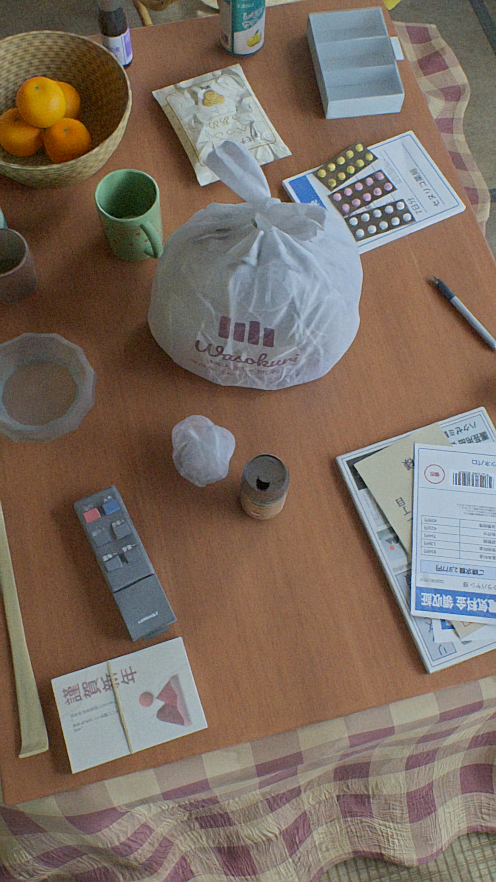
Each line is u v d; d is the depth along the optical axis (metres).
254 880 1.106
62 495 0.929
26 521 0.917
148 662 0.849
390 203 1.077
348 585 0.897
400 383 0.990
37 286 1.031
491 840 1.152
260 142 1.095
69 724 0.825
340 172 1.094
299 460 0.950
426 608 0.875
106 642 0.869
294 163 1.110
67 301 1.023
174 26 1.199
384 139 1.129
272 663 0.864
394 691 0.856
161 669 0.846
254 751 0.856
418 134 1.133
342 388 0.986
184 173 1.100
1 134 1.061
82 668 0.859
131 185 1.012
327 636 0.876
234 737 0.836
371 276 1.046
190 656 0.865
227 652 0.868
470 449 0.944
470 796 1.149
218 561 0.904
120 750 0.817
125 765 0.824
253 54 1.177
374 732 0.875
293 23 1.206
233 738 0.836
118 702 0.833
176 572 0.899
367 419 0.971
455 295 1.027
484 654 0.872
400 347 1.008
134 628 0.853
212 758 0.853
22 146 1.067
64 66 1.114
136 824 0.921
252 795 1.011
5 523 0.915
